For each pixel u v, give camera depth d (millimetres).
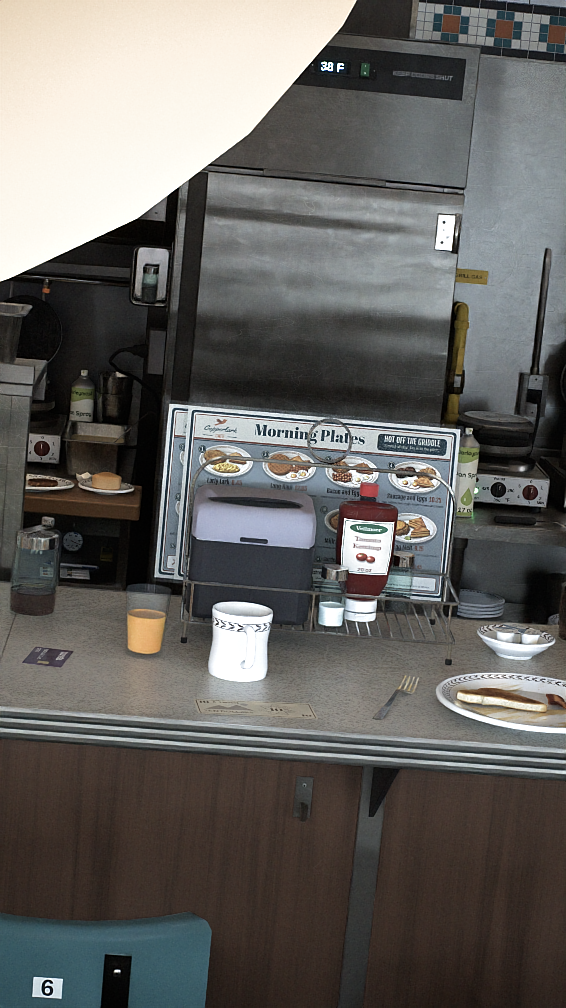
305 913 2863
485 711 2652
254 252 4907
